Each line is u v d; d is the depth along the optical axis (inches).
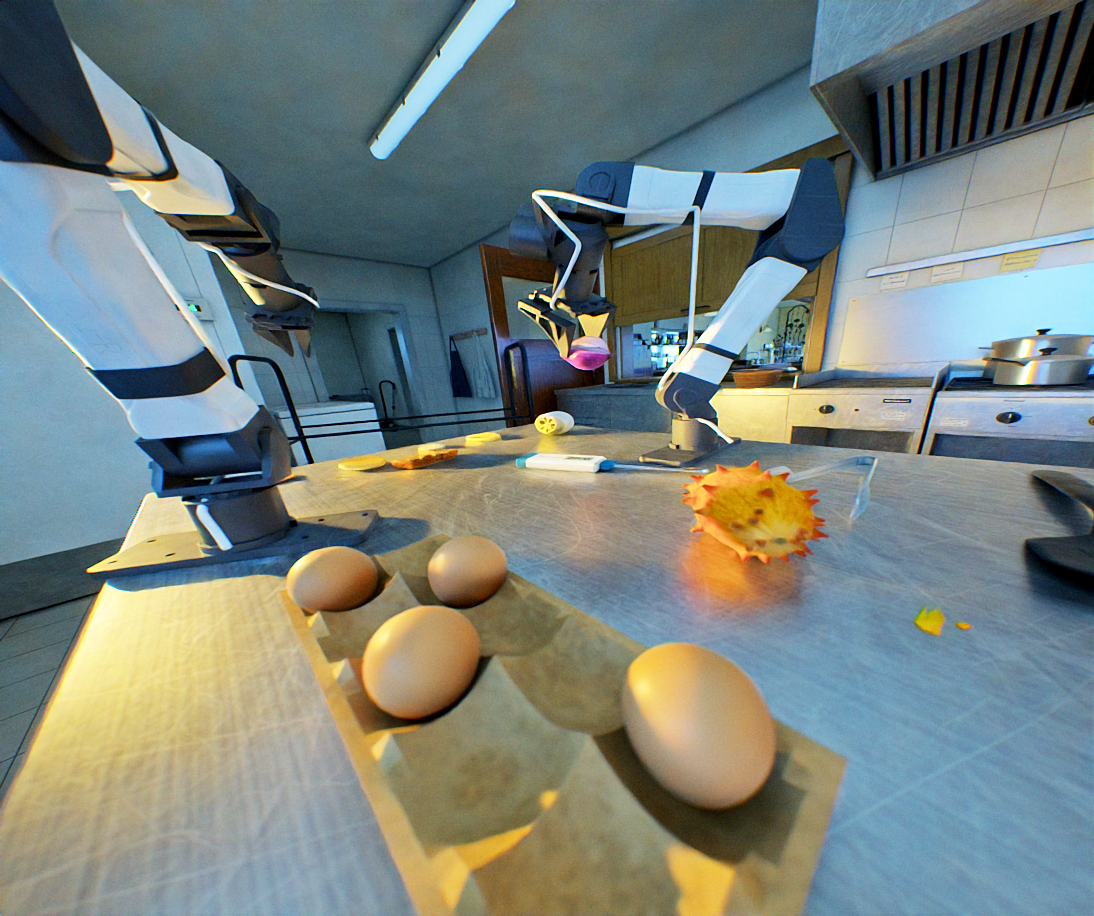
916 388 48.34
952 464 16.85
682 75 65.17
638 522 12.84
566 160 89.33
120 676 7.29
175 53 54.66
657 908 3.58
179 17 49.48
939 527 11.11
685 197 17.18
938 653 6.57
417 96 63.03
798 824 3.87
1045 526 10.76
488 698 5.63
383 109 68.65
